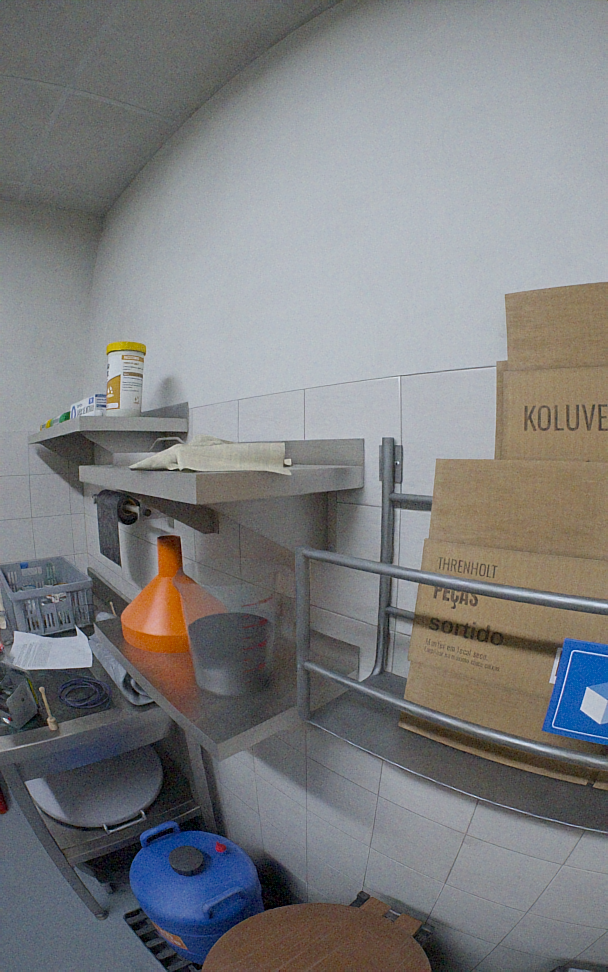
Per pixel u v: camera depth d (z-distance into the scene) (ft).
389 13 1.410
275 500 1.800
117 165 3.809
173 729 3.049
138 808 2.727
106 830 2.372
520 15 0.892
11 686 2.198
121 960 1.467
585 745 0.879
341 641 2.018
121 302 4.101
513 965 0.979
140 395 2.851
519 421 1.277
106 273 4.604
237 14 1.766
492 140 1.257
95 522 4.910
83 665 3.114
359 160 1.766
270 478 1.482
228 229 2.598
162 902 1.595
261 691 1.735
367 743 1.275
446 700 1.248
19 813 3.135
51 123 2.671
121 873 2.456
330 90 1.843
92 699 2.616
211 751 1.362
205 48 2.155
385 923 1.302
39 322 4.590
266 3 1.660
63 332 4.872
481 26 1.069
